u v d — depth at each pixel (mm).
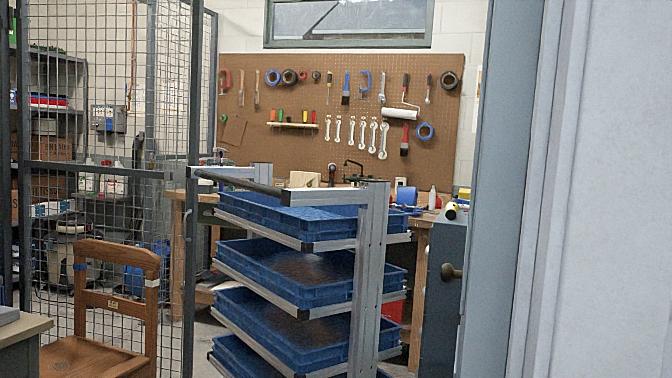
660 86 281
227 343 1816
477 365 491
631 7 282
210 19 3644
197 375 2563
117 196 3885
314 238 1268
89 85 4079
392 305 2801
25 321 1318
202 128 3749
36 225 3666
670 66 278
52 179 4028
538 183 375
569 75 305
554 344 313
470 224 597
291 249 1938
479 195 476
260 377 1643
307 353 1303
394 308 2800
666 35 278
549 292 320
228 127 3617
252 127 3578
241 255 1573
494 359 485
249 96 3565
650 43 281
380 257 1356
